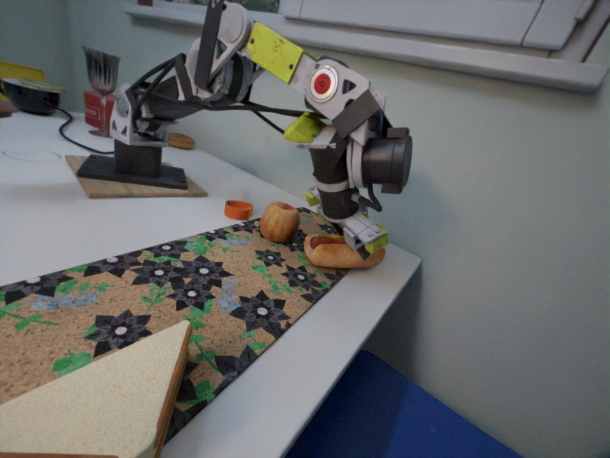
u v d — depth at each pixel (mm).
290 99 745
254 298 322
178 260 346
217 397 211
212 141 955
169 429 180
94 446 130
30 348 201
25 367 189
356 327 333
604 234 455
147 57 1075
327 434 481
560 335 513
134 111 447
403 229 641
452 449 513
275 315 306
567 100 449
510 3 489
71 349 209
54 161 523
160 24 992
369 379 595
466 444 525
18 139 572
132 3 1063
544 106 466
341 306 363
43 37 1356
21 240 305
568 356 513
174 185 539
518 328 549
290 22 760
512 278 539
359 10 633
